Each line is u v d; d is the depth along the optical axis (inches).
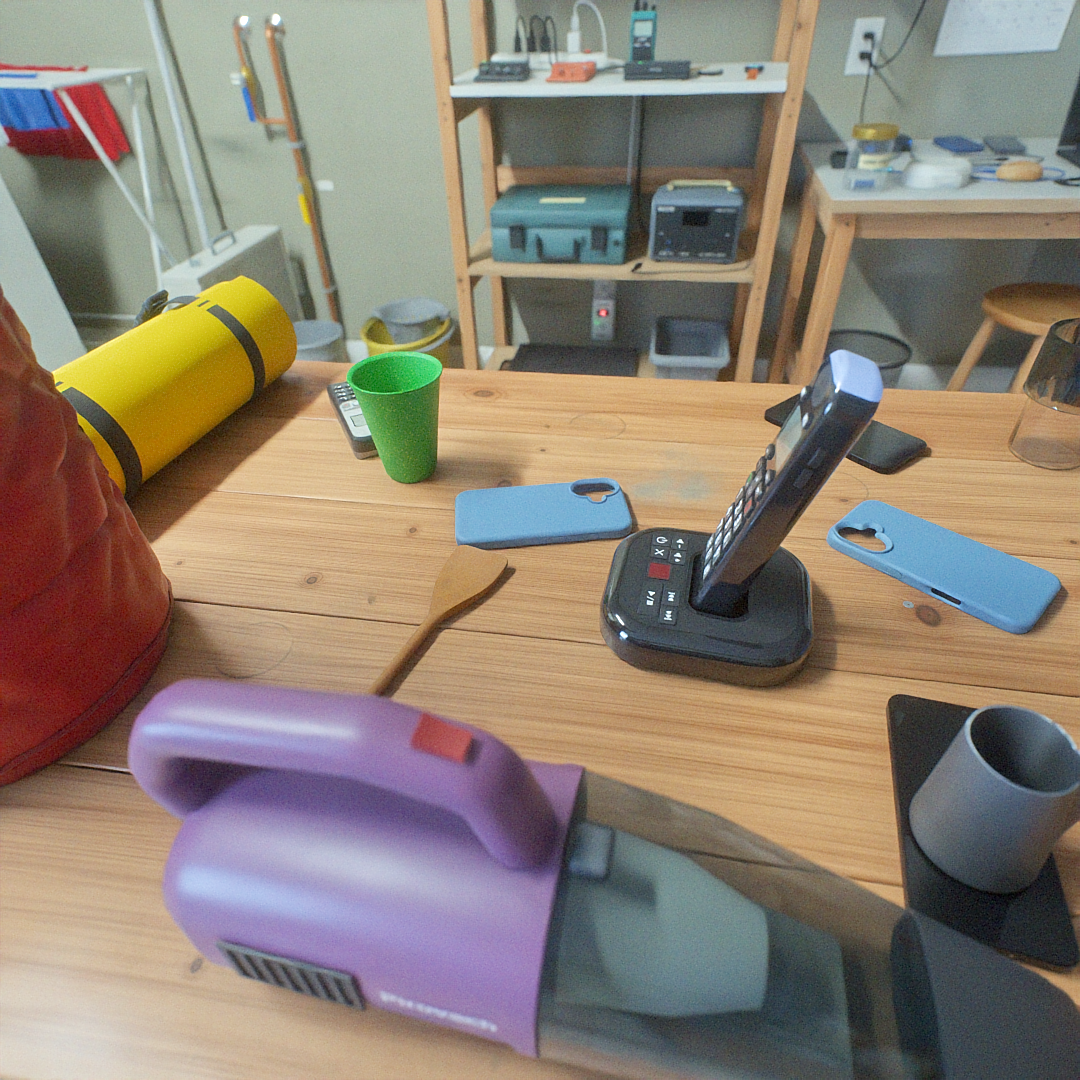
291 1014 12.86
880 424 27.89
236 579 22.22
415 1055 12.32
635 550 20.89
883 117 75.51
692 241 72.27
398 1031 12.60
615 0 73.10
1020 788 12.20
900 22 70.63
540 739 17.22
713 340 87.75
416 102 81.86
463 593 20.89
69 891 14.74
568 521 23.36
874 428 27.69
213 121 87.01
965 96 73.40
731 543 17.60
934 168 58.87
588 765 16.62
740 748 16.88
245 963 11.64
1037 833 12.69
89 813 16.09
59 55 85.55
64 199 96.59
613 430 28.88
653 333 84.58
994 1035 11.06
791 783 16.14
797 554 22.42
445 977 10.43
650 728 17.39
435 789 9.73
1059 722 17.28
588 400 30.99
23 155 93.83
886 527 22.67
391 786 9.93
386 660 19.38
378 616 20.74
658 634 18.25
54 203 97.20
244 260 82.89
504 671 18.95
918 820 14.57
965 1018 11.03
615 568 20.39
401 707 10.35
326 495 25.75
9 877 15.02
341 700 10.40
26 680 15.49
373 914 10.70
